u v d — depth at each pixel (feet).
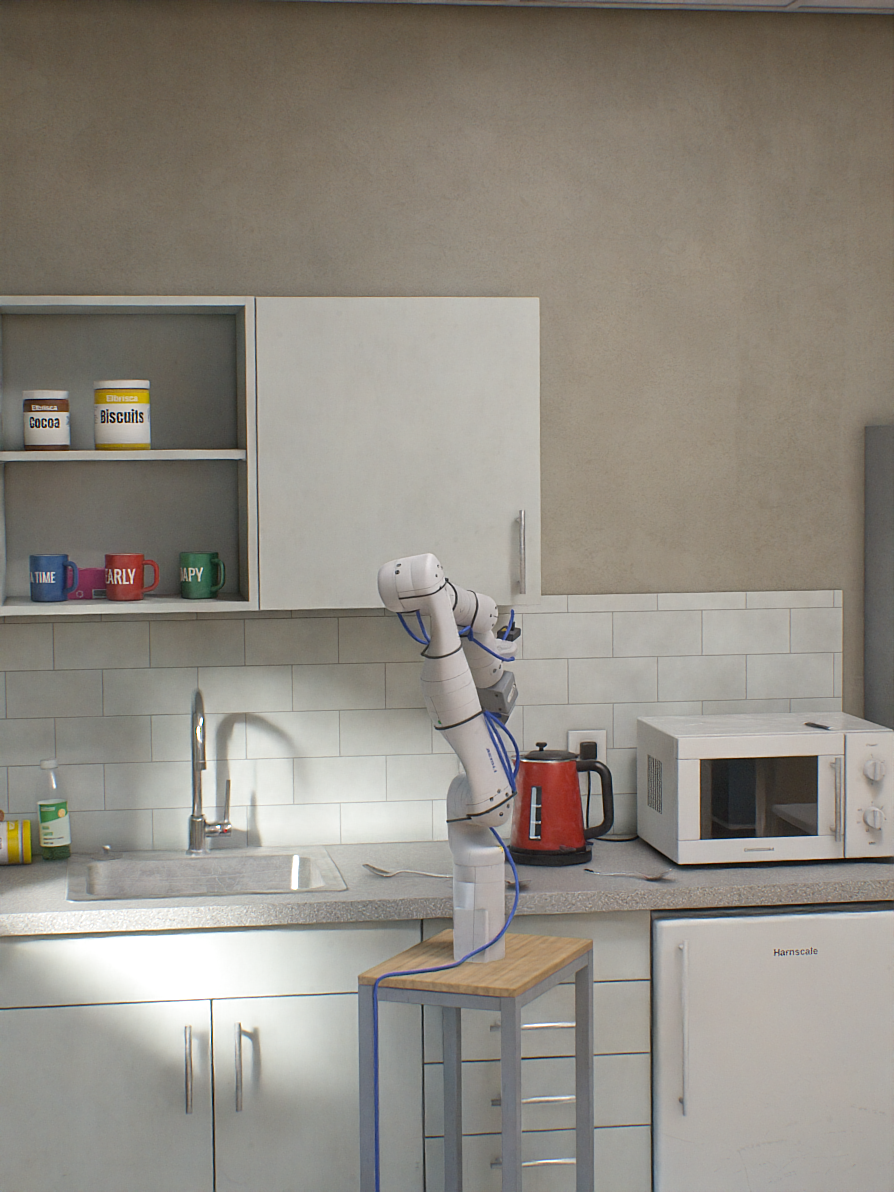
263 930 14.313
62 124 15.690
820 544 16.707
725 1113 14.717
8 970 14.082
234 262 15.927
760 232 16.497
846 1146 14.859
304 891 14.511
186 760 16.064
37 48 15.634
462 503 15.176
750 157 16.453
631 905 14.537
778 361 16.576
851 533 16.739
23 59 15.624
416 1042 14.508
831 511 16.705
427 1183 14.574
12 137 15.643
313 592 15.058
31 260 15.713
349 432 15.031
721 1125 14.718
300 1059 14.399
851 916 14.776
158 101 15.781
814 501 16.681
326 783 16.228
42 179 15.691
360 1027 13.135
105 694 15.949
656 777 15.681
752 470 16.594
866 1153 14.883
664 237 16.390
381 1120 14.503
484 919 13.383
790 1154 14.803
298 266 15.998
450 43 16.069
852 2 16.212
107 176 15.758
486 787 13.303
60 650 15.883
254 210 15.927
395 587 12.971
